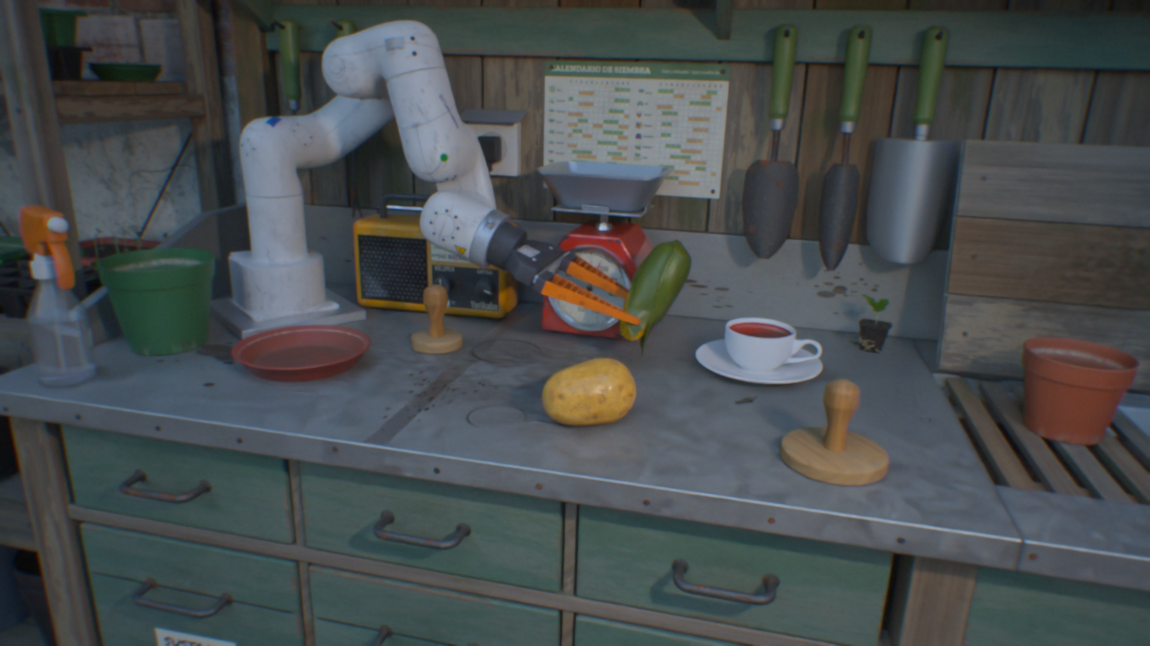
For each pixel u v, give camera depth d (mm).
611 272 1095
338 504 870
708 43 1107
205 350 1042
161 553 960
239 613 957
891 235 1072
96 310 1050
